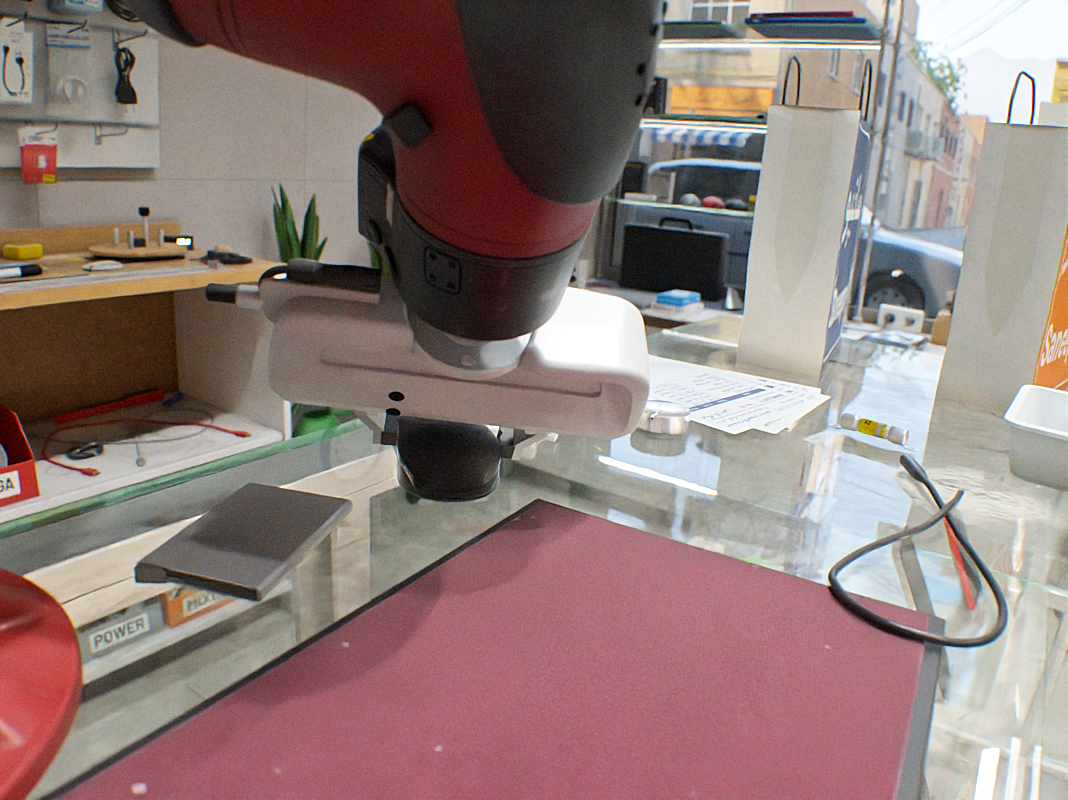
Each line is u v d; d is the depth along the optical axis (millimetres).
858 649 298
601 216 3109
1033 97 750
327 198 2327
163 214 1893
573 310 386
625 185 2887
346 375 385
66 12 1520
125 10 1604
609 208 3081
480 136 245
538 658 282
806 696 267
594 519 403
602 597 328
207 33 248
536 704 256
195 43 262
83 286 1289
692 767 231
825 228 742
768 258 775
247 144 2049
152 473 1517
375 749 229
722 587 342
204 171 1961
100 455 1564
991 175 673
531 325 333
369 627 293
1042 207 645
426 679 265
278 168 2153
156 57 1743
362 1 220
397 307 364
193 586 314
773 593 338
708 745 241
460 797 213
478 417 414
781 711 259
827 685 274
